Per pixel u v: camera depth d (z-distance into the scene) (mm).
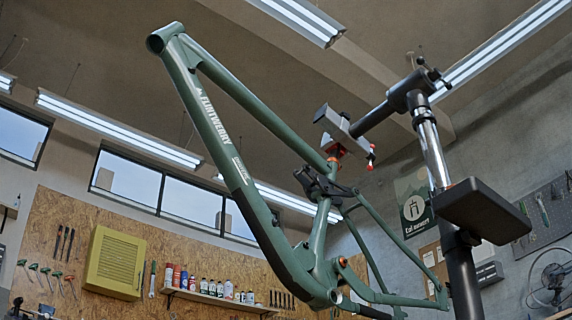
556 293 2067
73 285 2765
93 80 3255
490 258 2893
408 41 3029
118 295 2891
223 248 3904
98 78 3242
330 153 1211
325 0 2735
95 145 3503
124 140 3166
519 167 2948
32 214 2796
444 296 1110
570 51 2776
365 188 4398
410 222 3720
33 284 2541
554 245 2463
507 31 2338
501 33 2340
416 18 2843
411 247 3604
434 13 2796
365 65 2973
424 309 3218
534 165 2832
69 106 2837
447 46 3054
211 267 3706
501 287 2711
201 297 3326
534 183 2783
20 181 2841
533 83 3047
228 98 3526
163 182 3921
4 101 3088
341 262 932
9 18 2596
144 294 3137
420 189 3764
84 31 2822
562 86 2783
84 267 2902
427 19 2846
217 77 1040
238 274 3862
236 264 3907
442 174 868
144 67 3184
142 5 2692
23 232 2676
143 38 2940
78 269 2859
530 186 2807
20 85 3196
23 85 3215
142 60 3121
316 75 3332
